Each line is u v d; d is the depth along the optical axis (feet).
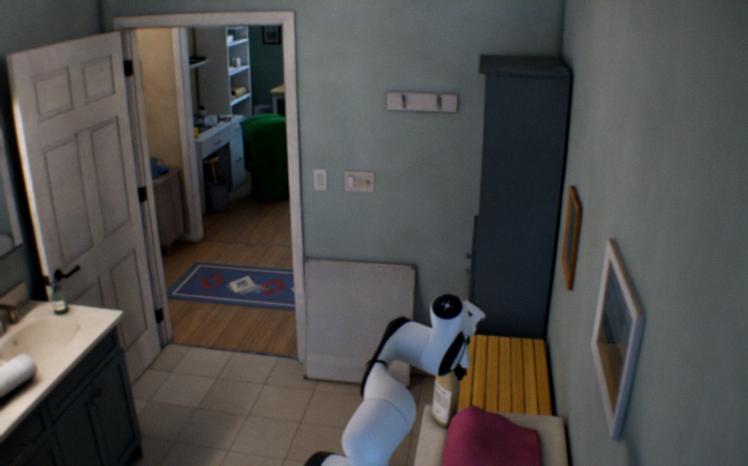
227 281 17.045
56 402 8.272
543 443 7.070
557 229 9.905
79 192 10.592
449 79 10.859
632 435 4.403
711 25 3.230
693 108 3.544
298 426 11.681
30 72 9.041
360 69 11.071
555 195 9.507
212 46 23.574
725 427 2.740
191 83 23.764
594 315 6.328
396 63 10.921
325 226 12.295
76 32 10.850
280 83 28.404
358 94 11.241
